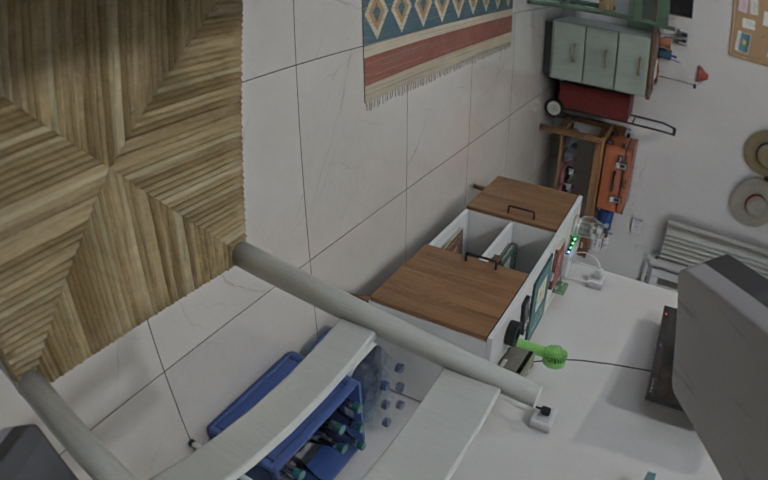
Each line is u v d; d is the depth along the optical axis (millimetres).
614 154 3442
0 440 57
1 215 393
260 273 680
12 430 60
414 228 2271
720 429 52
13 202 403
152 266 584
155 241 578
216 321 1361
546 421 1796
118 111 489
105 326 537
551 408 1848
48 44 386
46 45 385
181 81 548
